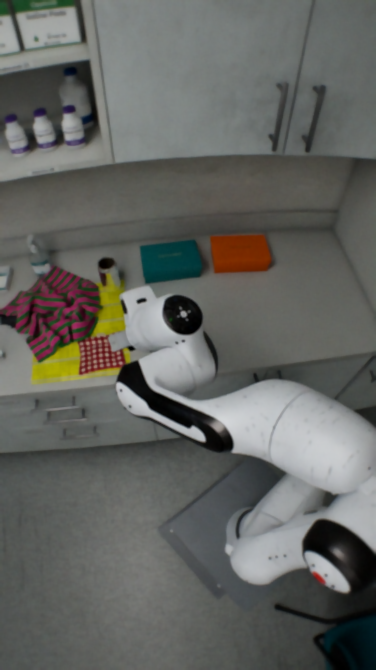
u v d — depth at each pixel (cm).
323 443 37.5
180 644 136.2
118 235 134.4
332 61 60.9
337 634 104.3
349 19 53.5
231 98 67.7
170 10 50.8
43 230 128.1
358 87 66.0
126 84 62.3
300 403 42.0
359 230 124.1
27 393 106.1
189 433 50.3
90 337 114.4
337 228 140.2
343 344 115.8
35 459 181.2
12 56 56.6
